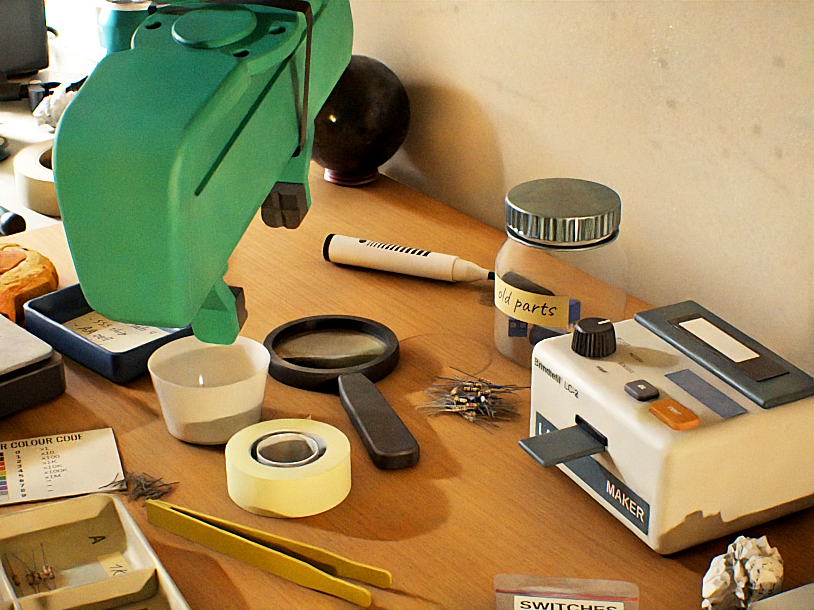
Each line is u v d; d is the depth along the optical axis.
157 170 0.507
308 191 0.670
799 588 0.583
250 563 0.648
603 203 0.788
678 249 0.881
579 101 0.921
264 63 0.560
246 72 0.539
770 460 0.646
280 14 0.581
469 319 0.864
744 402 0.649
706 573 0.608
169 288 0.525
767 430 0.639
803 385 0.653
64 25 1.541
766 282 0.829
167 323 0.537
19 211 1.081
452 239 0.969
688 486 0.629
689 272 0.878
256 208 0.590
